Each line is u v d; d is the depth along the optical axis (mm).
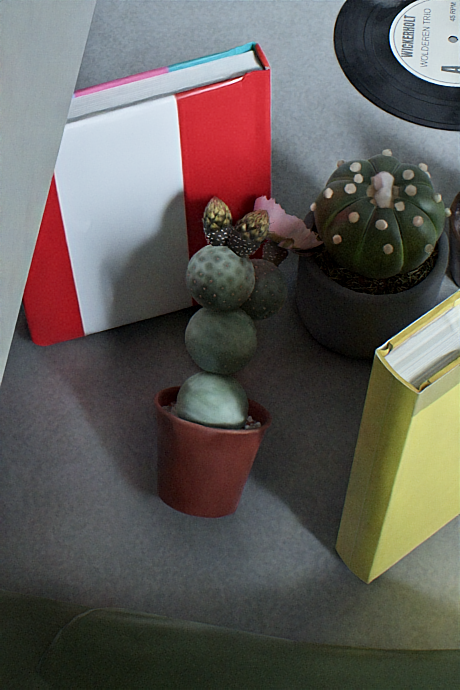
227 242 770
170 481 789
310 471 828
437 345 611
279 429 847
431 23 1023
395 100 985
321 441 839
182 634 719
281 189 953
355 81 1000
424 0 1037
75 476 845
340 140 972
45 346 902
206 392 780
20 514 835
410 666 671
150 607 791
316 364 870
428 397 605
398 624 768
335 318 834
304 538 804
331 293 815
